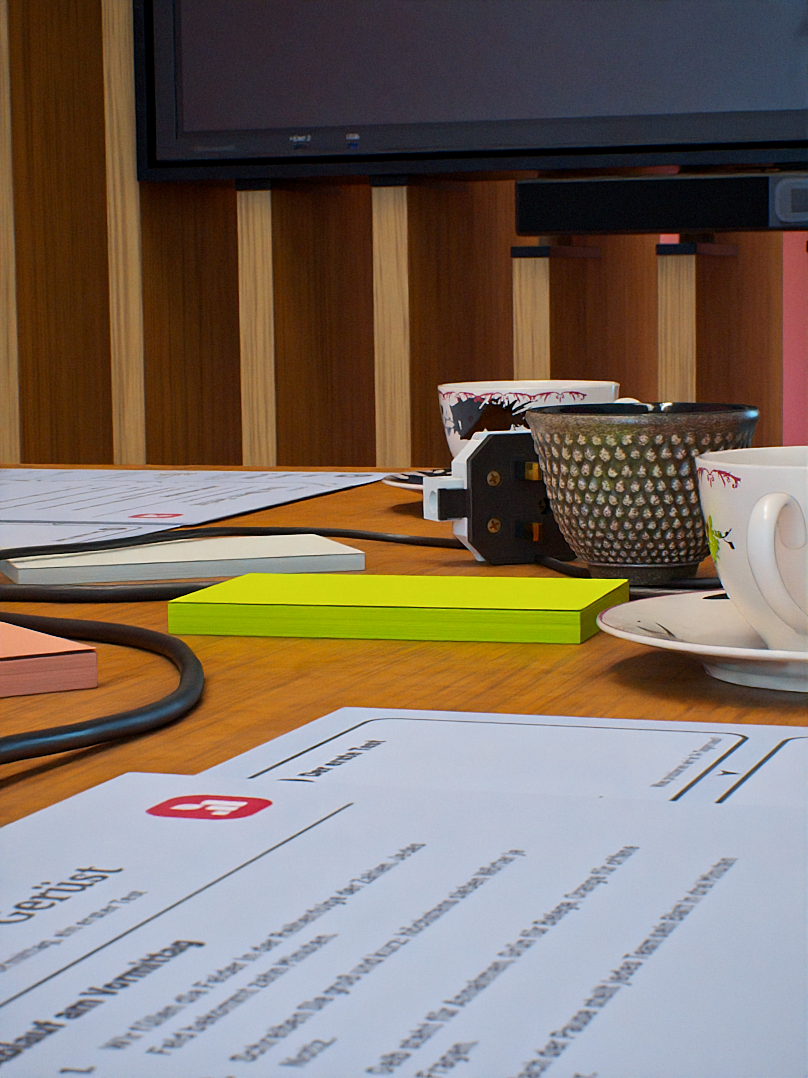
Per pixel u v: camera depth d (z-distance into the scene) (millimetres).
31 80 2920
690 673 673
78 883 436
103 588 842
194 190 2976
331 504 1210
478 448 931
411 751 561
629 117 2622
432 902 419
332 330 2973
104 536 1060
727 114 2589
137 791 516
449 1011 356
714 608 715
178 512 1155
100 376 3108
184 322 2955
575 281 2793
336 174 2720
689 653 633
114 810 497
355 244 3043
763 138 2575
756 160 2574
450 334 2886
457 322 2910
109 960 386
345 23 2711
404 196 2729
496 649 722
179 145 2781
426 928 402
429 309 2811
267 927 404
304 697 643
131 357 2851
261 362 2801
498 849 458
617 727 587
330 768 542
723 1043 339
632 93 2618
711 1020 350
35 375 2943
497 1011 356
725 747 560
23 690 652
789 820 479
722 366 2780
